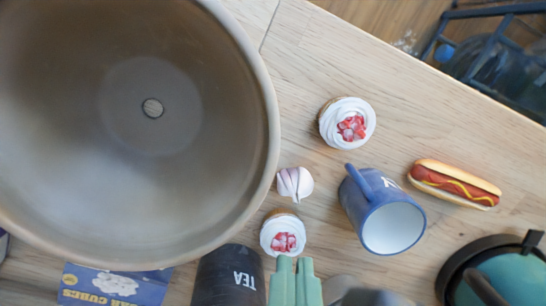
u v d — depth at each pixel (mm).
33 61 276
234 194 310
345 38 347
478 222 468
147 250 312
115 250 308
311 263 208
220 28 243
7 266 438
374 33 1201
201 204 334
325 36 345
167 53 321
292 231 399
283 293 178
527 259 440
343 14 1166
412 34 1213
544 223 478
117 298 412
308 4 330
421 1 1167
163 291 413
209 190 338
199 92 347
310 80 363
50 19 255
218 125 344
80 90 326
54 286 458
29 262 438
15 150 288
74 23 270
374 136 398
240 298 357
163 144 372
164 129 365
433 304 534
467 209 456
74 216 313
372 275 496
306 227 448
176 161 371
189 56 313
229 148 332
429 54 1249
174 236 322
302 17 335
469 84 947
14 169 286
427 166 390
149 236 323
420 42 1228
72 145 332
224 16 214
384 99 379
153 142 370
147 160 372
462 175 399
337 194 429
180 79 343
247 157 304
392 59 360
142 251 311
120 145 365
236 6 326
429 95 381
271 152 258
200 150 363
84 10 260
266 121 257
